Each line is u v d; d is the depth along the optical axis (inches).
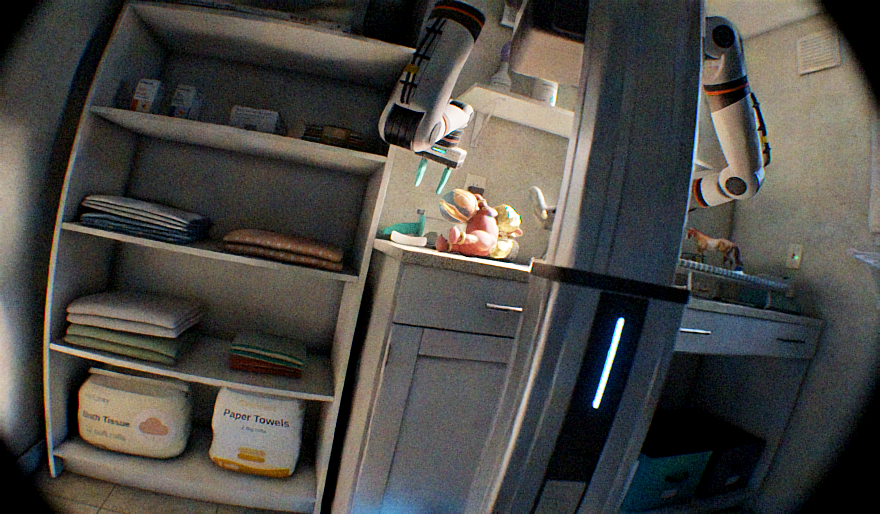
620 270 17.30
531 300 19.49
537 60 25.22
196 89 38.65
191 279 48.92
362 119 52.76
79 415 36.14
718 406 62.43
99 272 42.72
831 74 50.80
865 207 44.93
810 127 55.22
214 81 47.94
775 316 44.39
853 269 45.71
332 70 48.05
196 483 37.05
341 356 41.00
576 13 21.15
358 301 40.14
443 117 31.88
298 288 52.21
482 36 56.58
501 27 57.17
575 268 17.27
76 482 33.81
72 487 32.76
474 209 42.63
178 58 46.49
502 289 34.98
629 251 17.29
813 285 51.90
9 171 26.89
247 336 43.69
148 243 35.19
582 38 21.49
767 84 64.33
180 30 39.16
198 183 48.45
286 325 52.09
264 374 41.86
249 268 50.62
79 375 39.61
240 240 38.68
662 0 17.21
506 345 35.41
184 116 38.54
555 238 19.84
